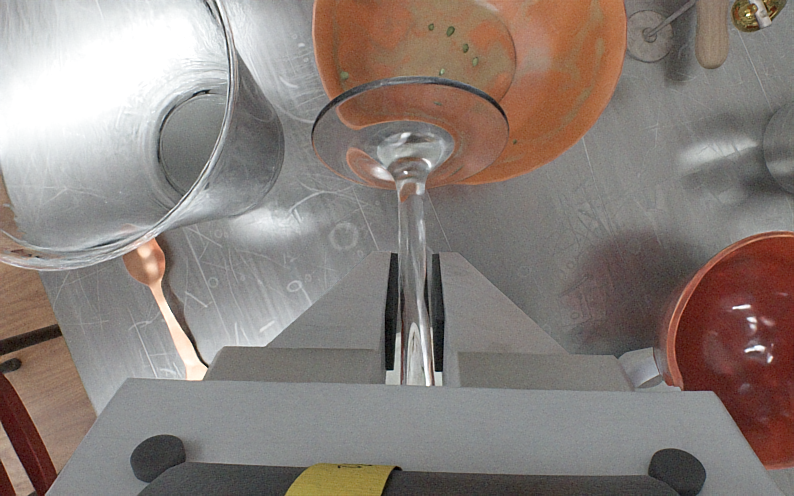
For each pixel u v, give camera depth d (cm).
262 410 6.8
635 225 29.9
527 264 30.1
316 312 11.2
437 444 6.3
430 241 30.3
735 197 29.7
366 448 6.3
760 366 27.4
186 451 6.2
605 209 30.0
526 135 27.0
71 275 31.0
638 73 29.8
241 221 30.6
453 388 7.2
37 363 107.5
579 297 30.1
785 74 29.5
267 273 30.6
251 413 6.8
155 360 30.9
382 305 11.5
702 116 29.7
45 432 107.7
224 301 30.7
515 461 6.0
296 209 30.5
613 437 6.3
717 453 6.0
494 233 30.2
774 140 28.1
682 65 29.7
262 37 30.5
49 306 107.3
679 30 29.7
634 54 29.5
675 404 6.8
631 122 29.9
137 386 7.3
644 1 29.8
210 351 30.8
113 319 31.0
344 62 26.3
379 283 12.6
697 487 5.4
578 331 30.1
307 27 30.4
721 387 27.6
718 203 29.8
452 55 29.3
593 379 8.3
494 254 30.2
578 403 6.9
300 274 30.6
